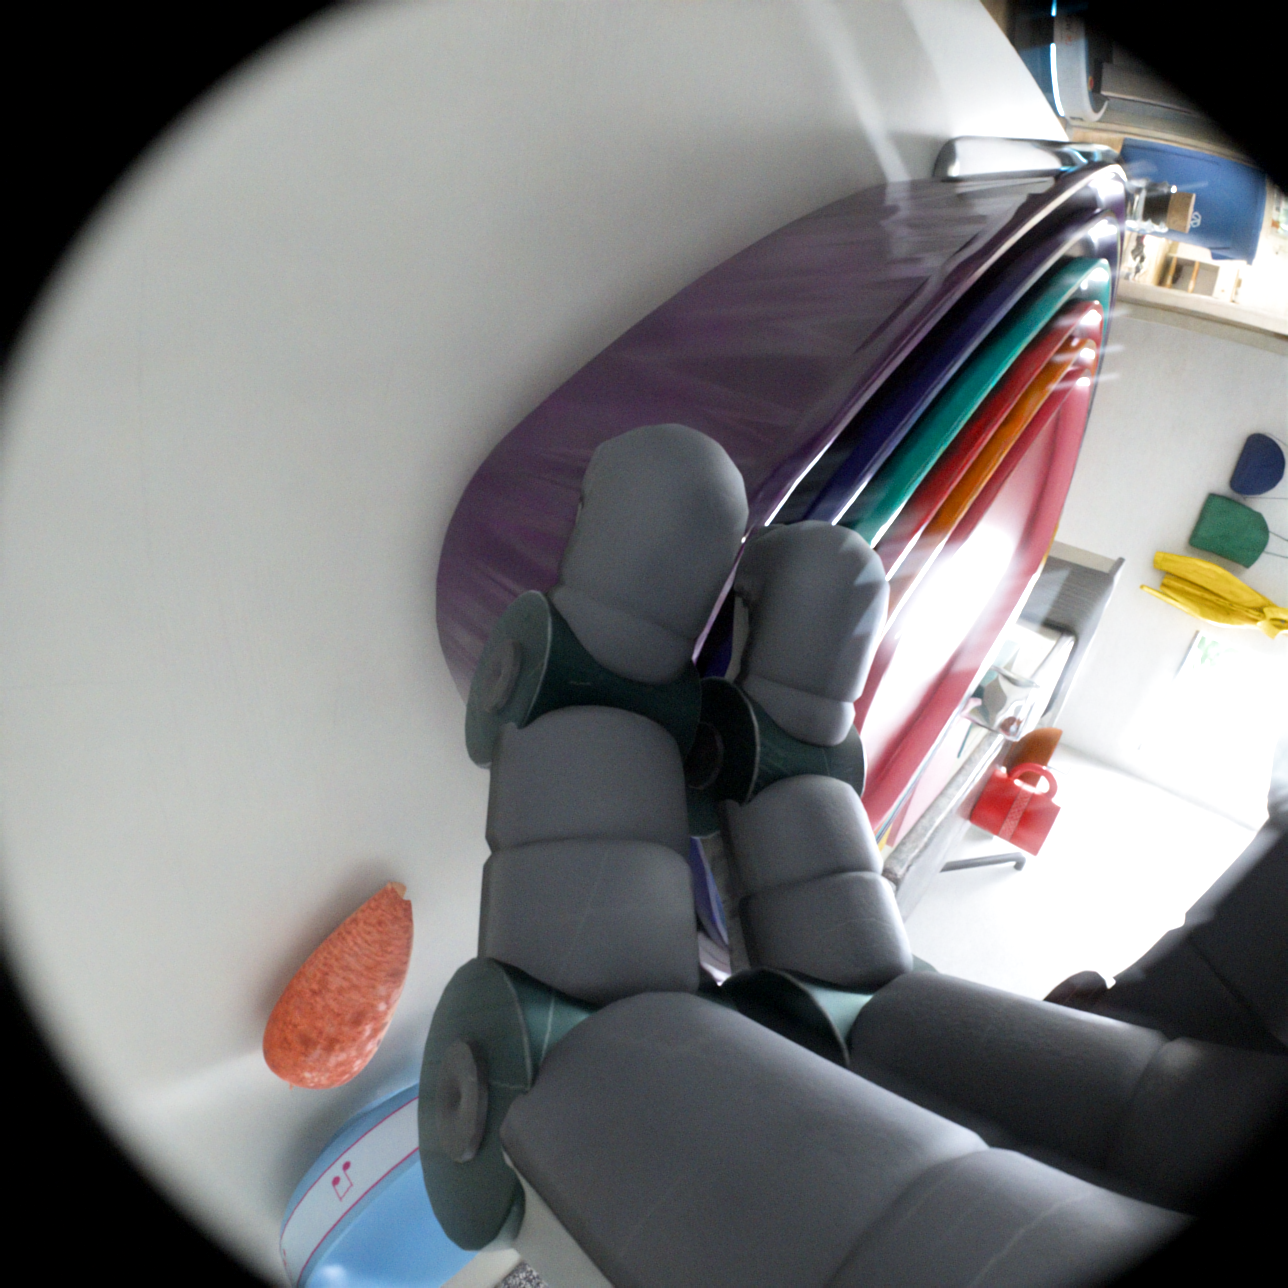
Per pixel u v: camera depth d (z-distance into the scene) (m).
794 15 0.157
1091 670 2.944
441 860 0.187
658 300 0.167
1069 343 0.187
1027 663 1.063
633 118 0.137
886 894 0.051
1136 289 3.336
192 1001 0.136
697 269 0.172
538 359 0.146
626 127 0.137
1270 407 2.223
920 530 0.132
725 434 0.108
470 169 0.115
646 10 0.126
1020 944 1.938
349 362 0.114
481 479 0.136
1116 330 2.495
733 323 0.136
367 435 0.123
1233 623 2.430
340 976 0.149
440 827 0.181
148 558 0.101
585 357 0.156
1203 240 3.168
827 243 0.156
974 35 0.230
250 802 0.132
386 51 0.094
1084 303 0.183
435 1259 0.216
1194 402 2.394
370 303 0.113
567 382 0.147
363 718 0.148
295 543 0.120
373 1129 0.175
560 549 0.114
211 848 0.129
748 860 0.050
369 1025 0.151
